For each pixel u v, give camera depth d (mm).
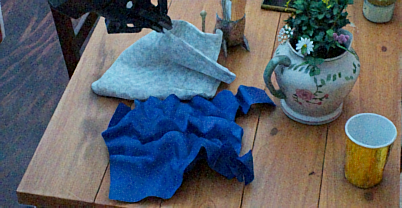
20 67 2826
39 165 1381
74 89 1526
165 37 1475
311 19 1389
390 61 1598
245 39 1609
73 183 1351
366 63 1592
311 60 1330
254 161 1393
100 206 1323
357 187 1351
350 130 1342
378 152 1291
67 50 1909
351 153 1314
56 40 2941
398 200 1331
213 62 1481
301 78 1388
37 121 2625
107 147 1414
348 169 1345
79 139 1428
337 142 1429
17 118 2635
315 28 1372
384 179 1365
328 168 1382
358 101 1509
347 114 1483
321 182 1361
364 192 1343
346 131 1305
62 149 1409
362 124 1348
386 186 1353
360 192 1343
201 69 1501
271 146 1420
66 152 1404
